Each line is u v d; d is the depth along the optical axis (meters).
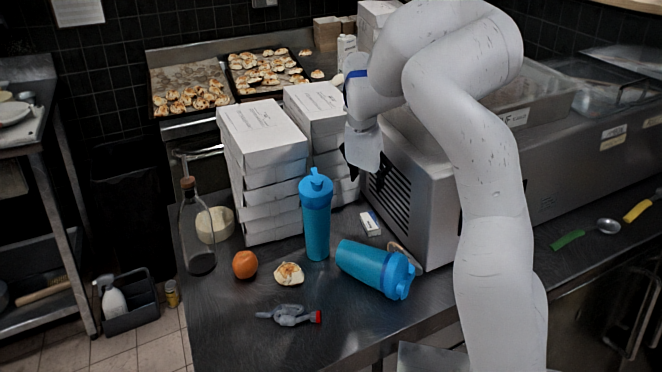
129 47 2.352
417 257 1.120
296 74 2.267
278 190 1.124
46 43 2.183
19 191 1.749
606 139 1.238
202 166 2.051
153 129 2.565
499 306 0.513
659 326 1.391
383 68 0.700
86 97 2.347
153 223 2.275
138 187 2.181
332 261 1.151
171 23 2.402
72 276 1.995
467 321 0.548
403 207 1.141
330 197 1.078
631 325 1.401
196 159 2.028
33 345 2.155
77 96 2.327
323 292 1.065
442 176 0.995
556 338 1.194
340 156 1.264
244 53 2.545
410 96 0.562
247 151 1.048
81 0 2.174
